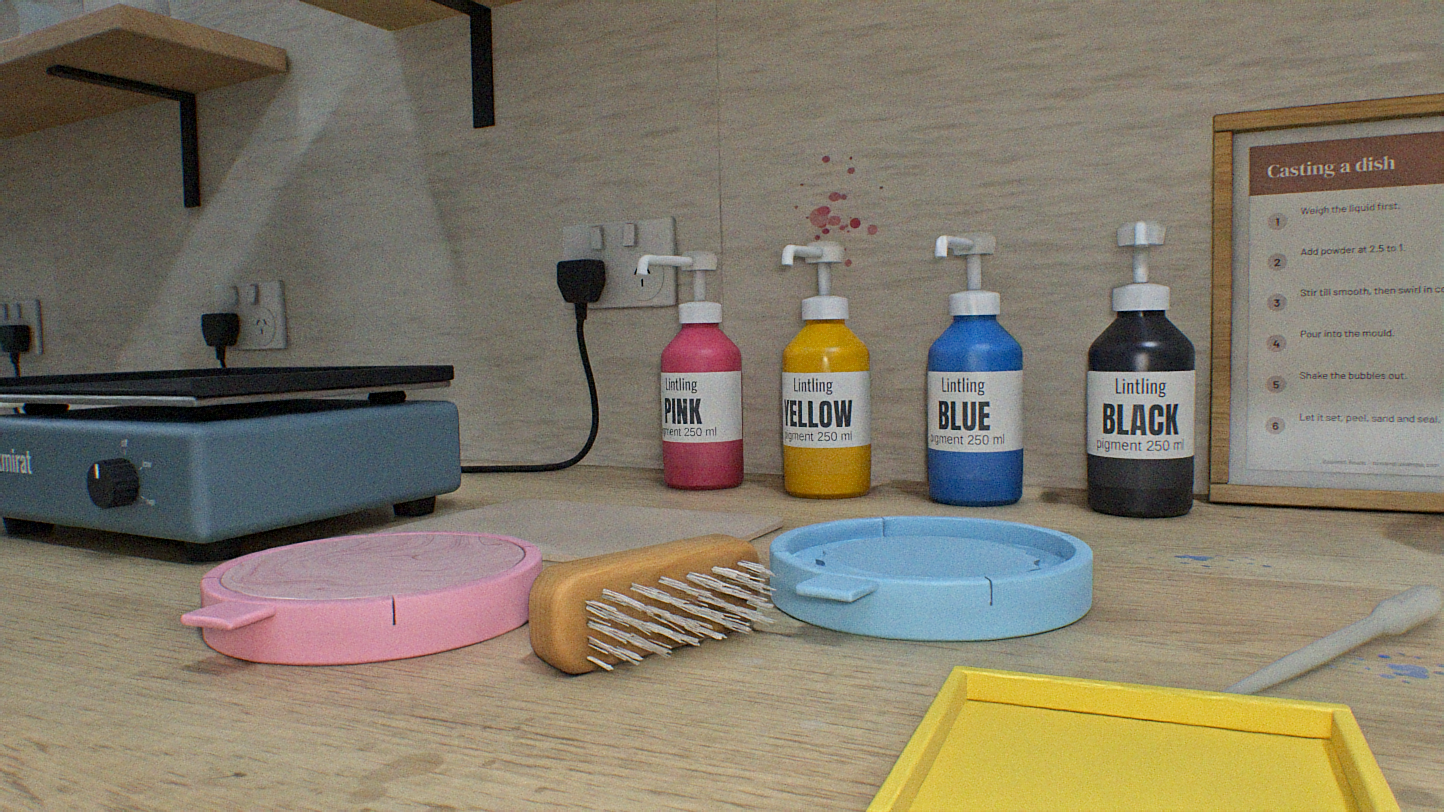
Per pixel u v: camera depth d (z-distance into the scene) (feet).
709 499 2.298
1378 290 1.969
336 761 0.882
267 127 3.547
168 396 1.710
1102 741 0.866
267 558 1.394
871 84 2.502
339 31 3.347
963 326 2.139
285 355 3.587
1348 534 1.740
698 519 1.970
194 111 3.703
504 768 0.863
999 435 2.101
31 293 4.352
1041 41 2.304
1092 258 2.289
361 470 1.960
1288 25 2.068
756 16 2.633
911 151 2.468
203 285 3.778
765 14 2.621
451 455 2.185
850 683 1.060
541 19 2.956
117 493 1.681
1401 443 1.936
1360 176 1.994
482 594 1.228
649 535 1.819
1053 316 2.340
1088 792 0.770
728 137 2.698
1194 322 2.199
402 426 2.055
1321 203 2.025
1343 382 1.989
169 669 1.141
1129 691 0.912
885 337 2.535
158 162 3.857
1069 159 2.296
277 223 3.557
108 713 1.002
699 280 2.479
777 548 1.396
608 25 2.849
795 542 1.495
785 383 2.302
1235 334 2.089
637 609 1.098
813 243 2.284
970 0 2.372
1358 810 0.723
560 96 2.944
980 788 0.783
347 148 3.367
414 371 2.092
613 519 1.989
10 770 0.863
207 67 3.367
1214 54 2.138
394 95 3.250
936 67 2.423
